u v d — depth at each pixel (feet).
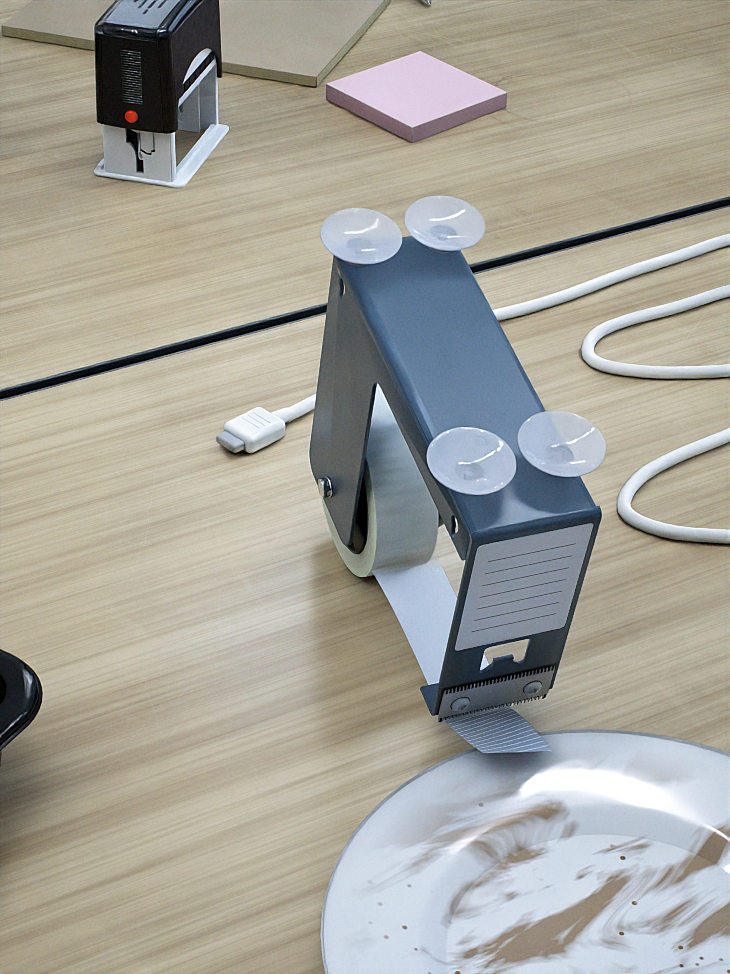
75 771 2.548
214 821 2.484
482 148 3.943
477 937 2.324
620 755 2.521
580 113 4.076
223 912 2.367
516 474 2.392
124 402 3.213
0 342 3.347
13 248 3.596
